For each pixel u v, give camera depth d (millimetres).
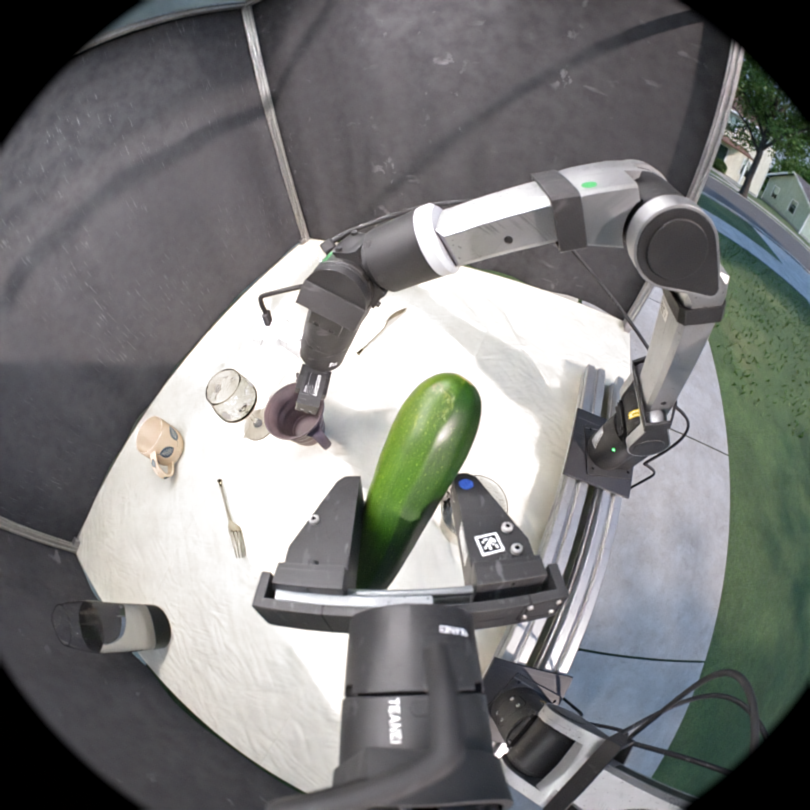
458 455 172
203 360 658
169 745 158
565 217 144
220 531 450
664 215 107
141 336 530
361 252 222
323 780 219
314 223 844
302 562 135
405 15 253
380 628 96
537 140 421
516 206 158
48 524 331
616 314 651
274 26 280
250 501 479
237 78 374
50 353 314
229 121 445
